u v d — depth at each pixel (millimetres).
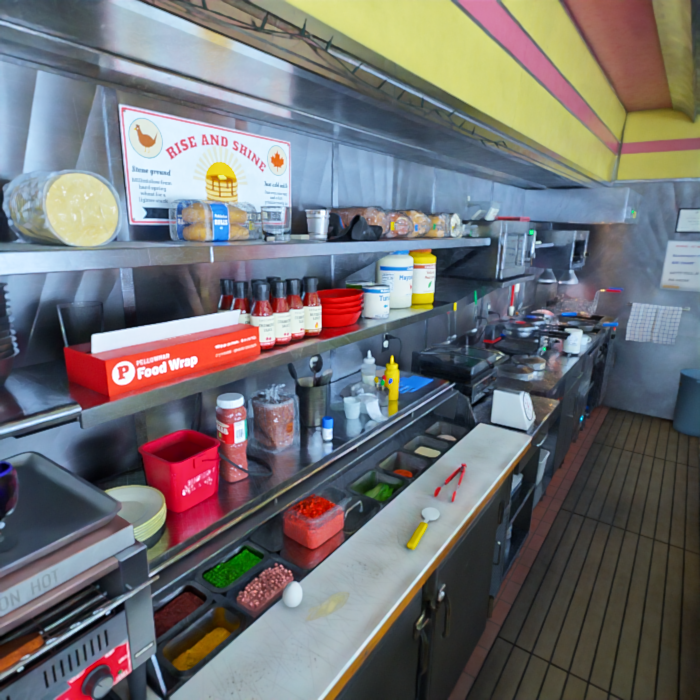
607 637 2048
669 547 2640
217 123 1360
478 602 1722
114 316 1204
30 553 640
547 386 2474
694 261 4102
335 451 1413
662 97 3700
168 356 970
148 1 696
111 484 1205
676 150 4020
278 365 1202
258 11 861
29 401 796
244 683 856
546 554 2563
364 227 1531
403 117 1405
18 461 904
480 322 3408
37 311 1058
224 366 1079
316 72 1004
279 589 1100
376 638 987
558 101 2476
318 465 1353
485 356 2338
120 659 746
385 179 2117
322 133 1673
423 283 1972
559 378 2610
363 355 2202
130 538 744
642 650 1987
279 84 1097
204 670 880
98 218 858
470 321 3258
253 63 956
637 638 2045
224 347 1090
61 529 724
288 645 935
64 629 686
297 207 1685
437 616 1365
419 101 1352
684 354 4278
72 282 1109
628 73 3150
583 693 1799
